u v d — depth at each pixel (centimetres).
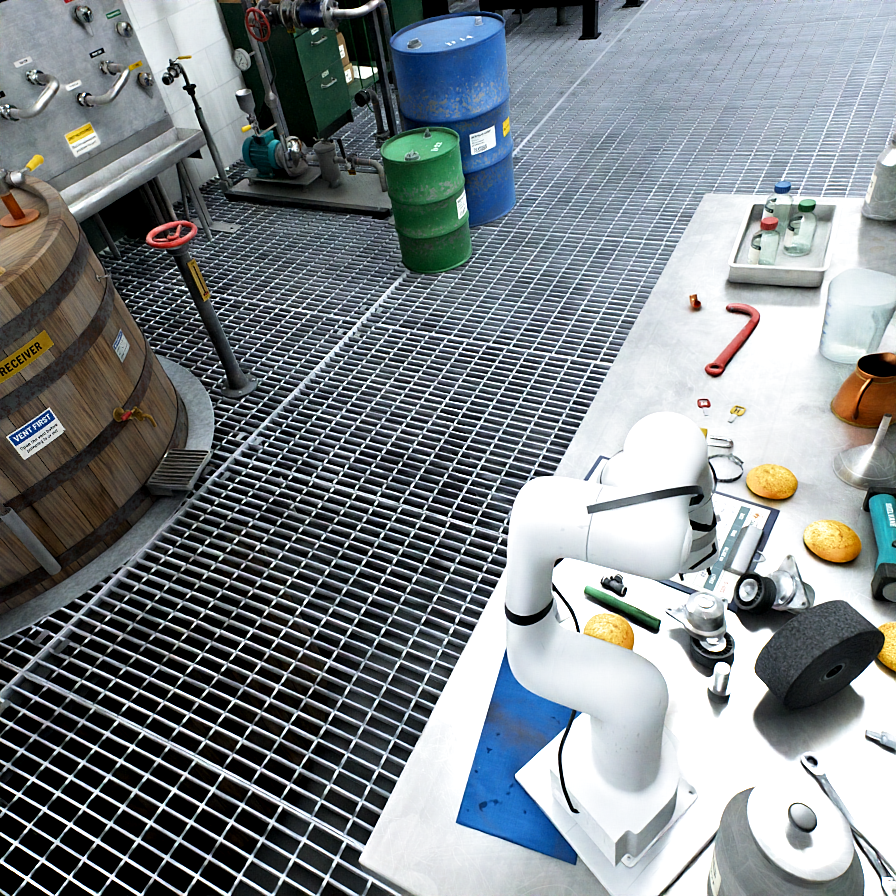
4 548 244.8
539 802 97.2
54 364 238.5
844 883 72.4
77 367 247.2
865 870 89.3
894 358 135.5
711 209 204.2
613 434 146.1
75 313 247.0
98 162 388.3
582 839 93.6
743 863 75.2
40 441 239.6
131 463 272.4
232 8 493.5
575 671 79.3
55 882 369.5
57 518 252.3
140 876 380.4
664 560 67.4
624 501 68.9
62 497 251.2
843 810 93.0
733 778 97.5
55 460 245.5
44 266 235.5
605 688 77.9
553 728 104.8
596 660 79.2
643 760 83.8
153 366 296.2
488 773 101.8
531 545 73.1
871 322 159.1
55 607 254.0
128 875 378.4
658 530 67.3
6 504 238.4
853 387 136.2
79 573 263.6
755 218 195.1
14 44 345.1
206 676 331.7
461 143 381.1
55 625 269.3
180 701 324.5
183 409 321.4
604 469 84.9
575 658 79.8
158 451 286.6
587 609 117.9
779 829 72.4
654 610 116.1
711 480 81.6
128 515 274.0
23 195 280.3
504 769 101.8
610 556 69.4
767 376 151.8
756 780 97.0
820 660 93.7
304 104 514.2
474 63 359.1
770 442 138.5
